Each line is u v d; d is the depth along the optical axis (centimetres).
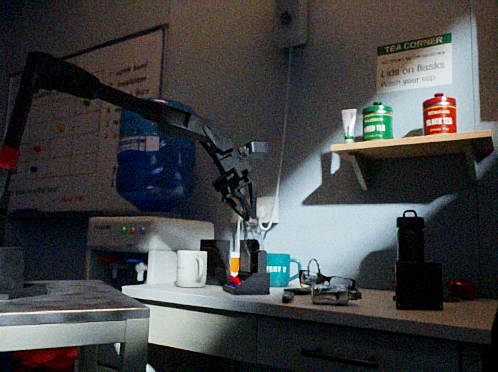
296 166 143.8
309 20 148.3
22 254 77.4
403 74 128.4
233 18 166.3
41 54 79.5
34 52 79.8
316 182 139.3
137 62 190.5
